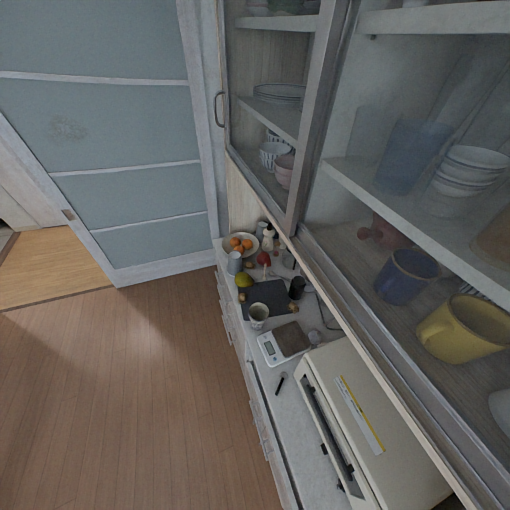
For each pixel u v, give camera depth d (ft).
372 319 1.181
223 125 2.720
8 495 3.849
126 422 4.496
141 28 3.377
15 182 7.269
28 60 3.250
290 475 2.895
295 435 2.169
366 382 1.855
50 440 4.304
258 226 3.914
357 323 1.283
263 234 3.721
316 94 1.089
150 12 3.310
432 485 1.467
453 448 0.912
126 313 6.171
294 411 2.305
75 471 4.032
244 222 4.057
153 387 4.937
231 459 4.175
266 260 3.581
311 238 1.612
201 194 5.591
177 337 5.762
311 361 1.959
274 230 3.754
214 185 5.499
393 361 1.107
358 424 1.652
